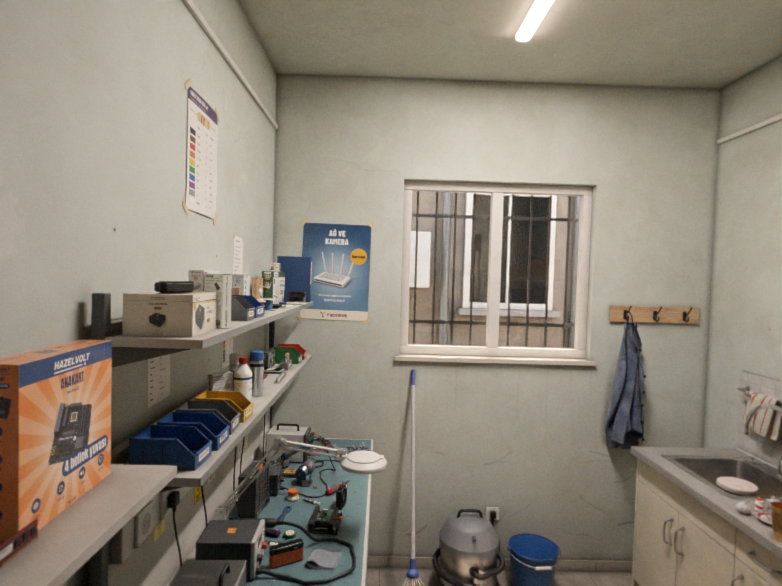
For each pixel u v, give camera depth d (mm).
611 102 3022
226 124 2077
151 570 1410
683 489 2302
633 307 3047
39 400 743
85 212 1114
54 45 995
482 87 3008
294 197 3014
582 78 2926
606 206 3044
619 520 3112
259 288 2372
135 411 1368
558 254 4955
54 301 1016
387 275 3038
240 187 2303
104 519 789
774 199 2591
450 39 2496
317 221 3021
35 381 733
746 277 2775
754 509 2039
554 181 3034
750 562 1931
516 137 3021
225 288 1345
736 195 2872
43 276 981
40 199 967
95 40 1133
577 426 3088
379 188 3020
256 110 2547
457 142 3017
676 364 3084
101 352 921
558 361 3042
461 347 3121
